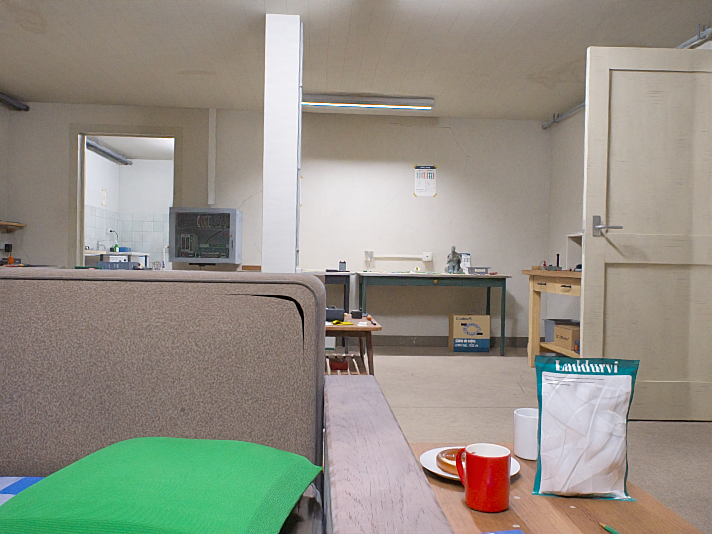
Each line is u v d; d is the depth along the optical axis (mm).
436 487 1133
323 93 5271
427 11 3508
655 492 2257
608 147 3283
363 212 6000
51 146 5784
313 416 1234
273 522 803
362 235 6002
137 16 3664
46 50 4305
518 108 5648
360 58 4343
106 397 1186
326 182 5971
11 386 1170
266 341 1210
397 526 592
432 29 3777
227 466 877
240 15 3619
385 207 6014
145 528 723
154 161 9029
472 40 3950
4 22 3800
